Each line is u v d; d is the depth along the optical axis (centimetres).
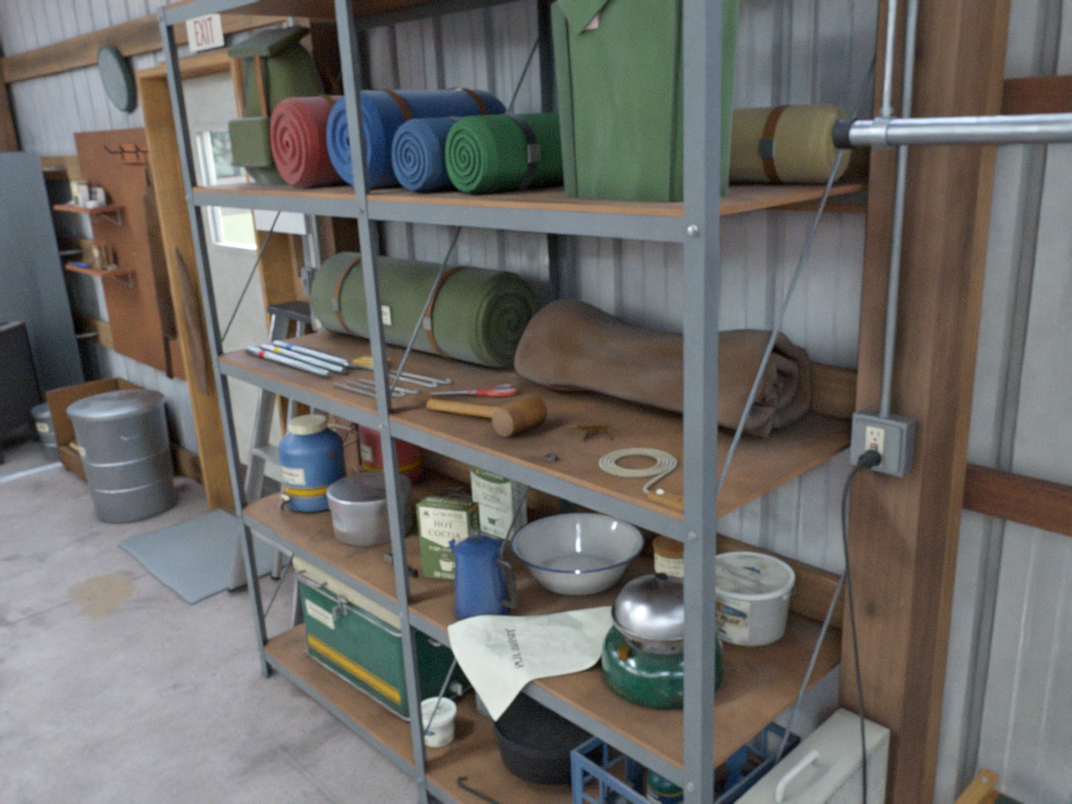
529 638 208.5
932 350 161.8
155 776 262.1
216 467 441.7
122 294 491.6
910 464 168.8
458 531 231.4
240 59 324.1
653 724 177.4
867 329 169.7
